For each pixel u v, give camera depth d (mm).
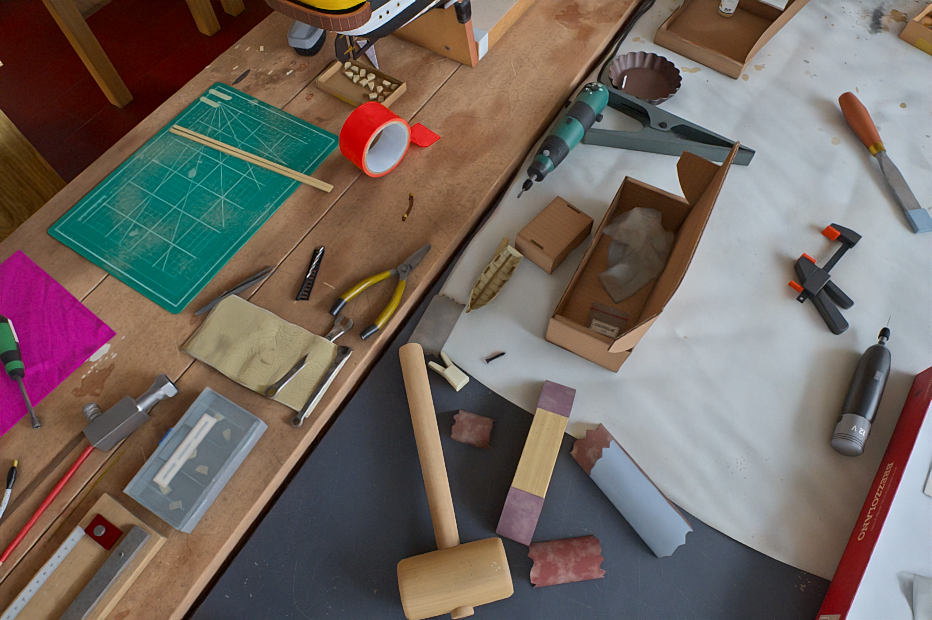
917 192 875
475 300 777
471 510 656
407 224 823
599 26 1032
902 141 926
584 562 615
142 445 672
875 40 1048
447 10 912
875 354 709
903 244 828
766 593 612
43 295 768
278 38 1020
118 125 2002
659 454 685
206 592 703
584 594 614
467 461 683
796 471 674
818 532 641
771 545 634
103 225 822
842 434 665
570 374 734
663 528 621
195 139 897
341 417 709
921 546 629
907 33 1037
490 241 831
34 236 817
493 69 977
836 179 887
